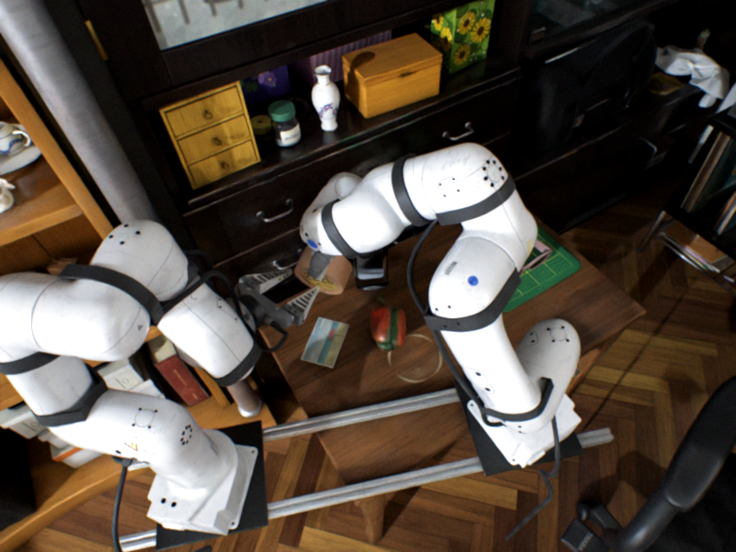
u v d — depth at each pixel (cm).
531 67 125.8
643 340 161.5
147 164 120.6
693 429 74.4
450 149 53.8
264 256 106.3
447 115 106.9
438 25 102.9
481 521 130.2
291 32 75.2
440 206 55.1
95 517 133.9
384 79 94.3
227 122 82.7
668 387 151.3
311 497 80.8
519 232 54.7
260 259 106.3
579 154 147.0
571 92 126.5
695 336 161.8
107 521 133.2
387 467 85.3
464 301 50.5
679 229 172.2
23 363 52.4
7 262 114.8
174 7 65.0
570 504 132.0
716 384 151.3
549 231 117.6
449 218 55.5
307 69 104.0
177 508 72.9
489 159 52.7
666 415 145.9
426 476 82.2
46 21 55.1
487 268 51.5
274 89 103.7
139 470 137.5
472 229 55.5
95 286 47.8
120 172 71.0
